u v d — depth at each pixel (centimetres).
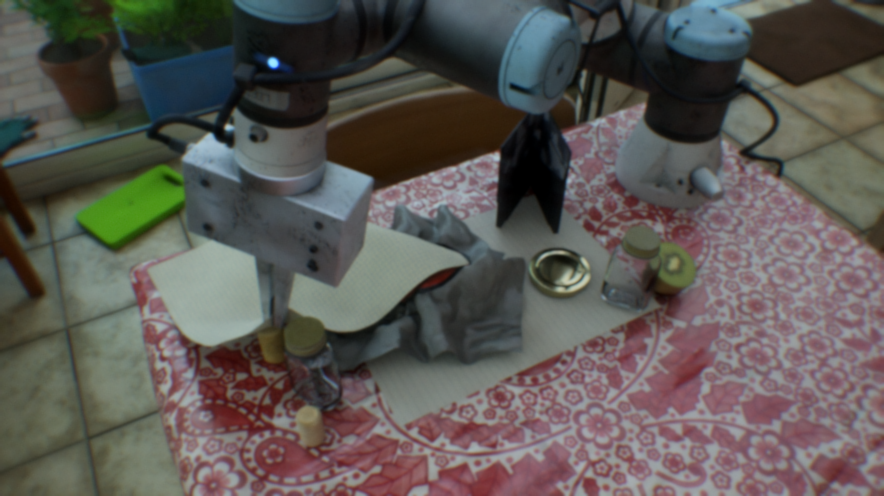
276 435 59.4
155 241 184.2
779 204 81.6
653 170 80.2
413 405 61.8
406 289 65.3
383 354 65.8
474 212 80.6
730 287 72.4
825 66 252.4
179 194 194.0
